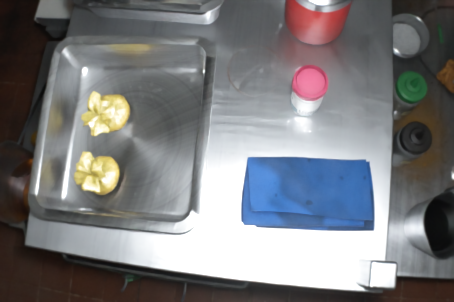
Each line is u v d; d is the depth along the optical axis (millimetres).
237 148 444
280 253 417
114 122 443
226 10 479
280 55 462
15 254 1843
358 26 462
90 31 489
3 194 844
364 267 374
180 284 1760
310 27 425
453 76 932
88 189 420
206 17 453
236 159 441
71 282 1798
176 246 427
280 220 407
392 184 914
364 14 465
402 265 875
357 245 413
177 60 452
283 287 1724
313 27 423
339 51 458
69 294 1787
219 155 444
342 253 412
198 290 1749
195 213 383
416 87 814
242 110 452
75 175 433
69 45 432
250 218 410
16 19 2118
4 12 2138
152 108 457
